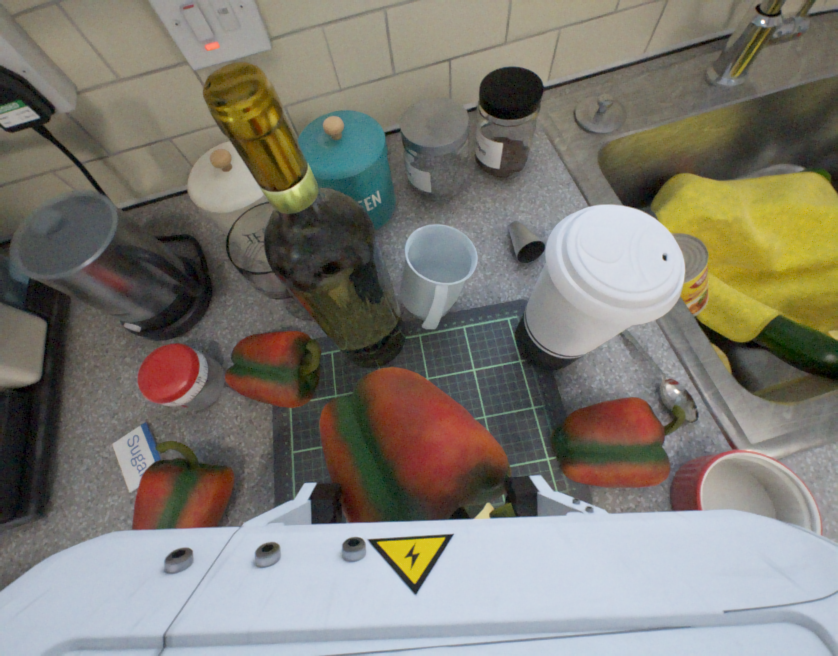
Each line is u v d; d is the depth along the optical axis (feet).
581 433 1.036
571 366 1.315
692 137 1.808
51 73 1.215
